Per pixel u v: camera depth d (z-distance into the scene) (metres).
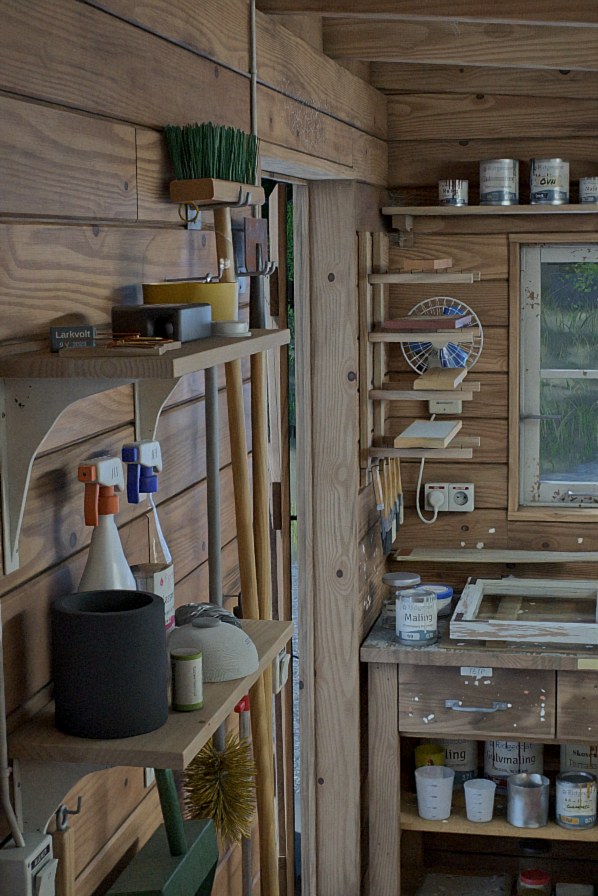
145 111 1.898
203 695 1.610
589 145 3.888
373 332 3.570
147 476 1.757
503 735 3.572
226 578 2.348
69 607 1.527
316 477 3.538
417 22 3.181
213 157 2.003
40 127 1.550
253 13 2.432
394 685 3.612
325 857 3.659
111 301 1.782
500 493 4.056
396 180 4.004
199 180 1.962
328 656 3.589
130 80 1.836
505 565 4.080
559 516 4.024
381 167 3.889
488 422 4.038
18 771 1.505
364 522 3.690
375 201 3.795
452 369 3.793
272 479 3.636
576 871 4.150
